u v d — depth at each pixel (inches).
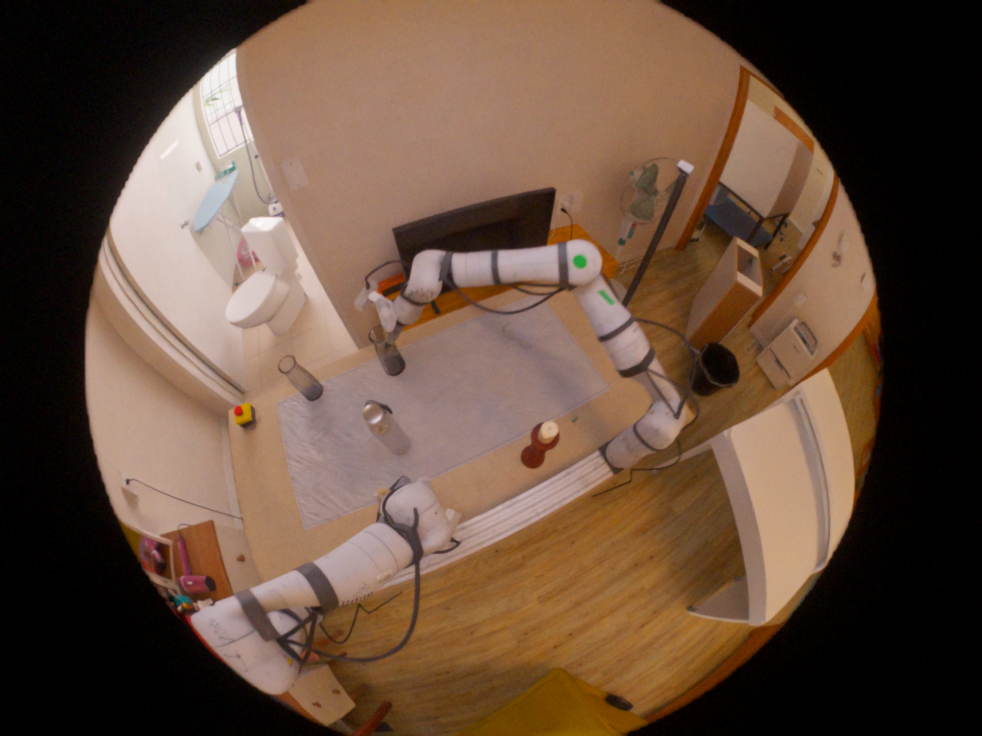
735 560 49.92
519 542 57.16
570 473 35.29
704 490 60.15
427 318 57.84
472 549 30.84
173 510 34.90
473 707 37.09
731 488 37.06
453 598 51.19
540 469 36.59
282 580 8.68
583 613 48.68
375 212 48.90
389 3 20.00
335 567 10.41
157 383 43.64
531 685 40.23
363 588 10.58
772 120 49.42
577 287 25.60
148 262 38.24
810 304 57.93
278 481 34.97
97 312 22.21
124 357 32.95
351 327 68.21
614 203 72.88
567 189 63.08
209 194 76.17
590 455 36.15
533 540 57.29
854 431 60.25
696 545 53.68
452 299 60.14
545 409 40.54
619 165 62.22
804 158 53.36
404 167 44.50
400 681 40.26
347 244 51.23
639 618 46.67
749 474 34.32
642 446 27.94
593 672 40.79
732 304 62.09
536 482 35.79
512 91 39.75
